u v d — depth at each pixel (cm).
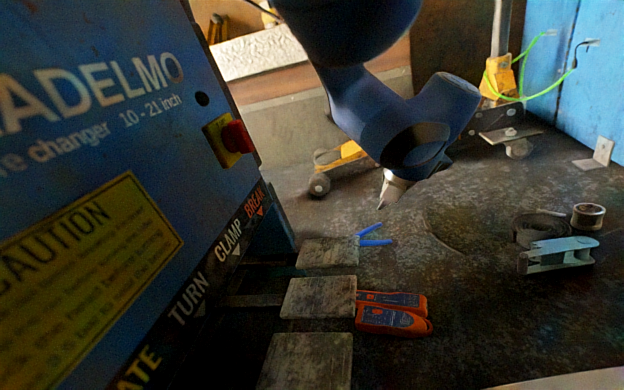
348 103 42.2
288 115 118.3
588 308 47.9
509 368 43.1
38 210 20.8
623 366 39.9
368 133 40.1
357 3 18.3
